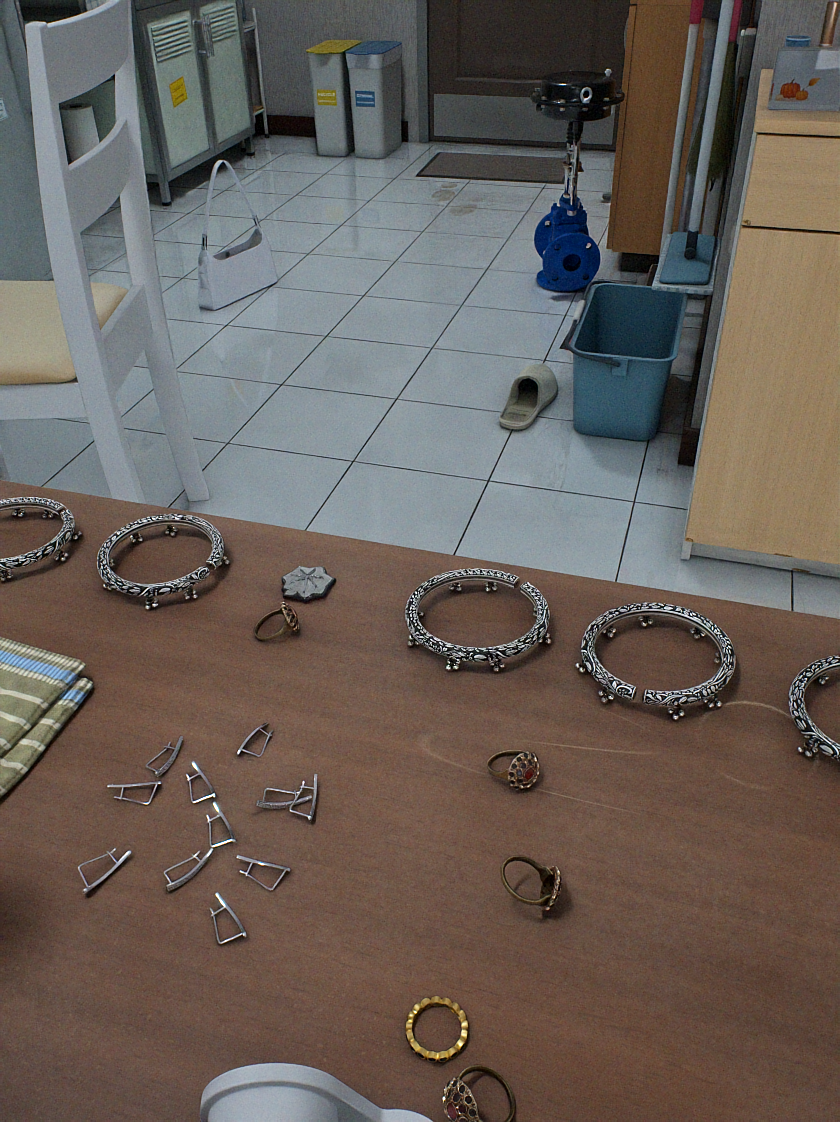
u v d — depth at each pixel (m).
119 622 0.513
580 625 0.503
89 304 1.372
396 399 2.297
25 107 2.661
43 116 1.208
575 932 0.362
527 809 0.408
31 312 1.564
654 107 2.651
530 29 3.894
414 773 0.425
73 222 1.298
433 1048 0.328
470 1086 0.318
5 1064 0.327
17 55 2.600
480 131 4.181
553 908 0.370
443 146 4.211
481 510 1.907
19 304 1.591
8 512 0.602
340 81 3.921
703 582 1.707
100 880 0.382
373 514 1.904
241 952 0.358
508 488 1.970
